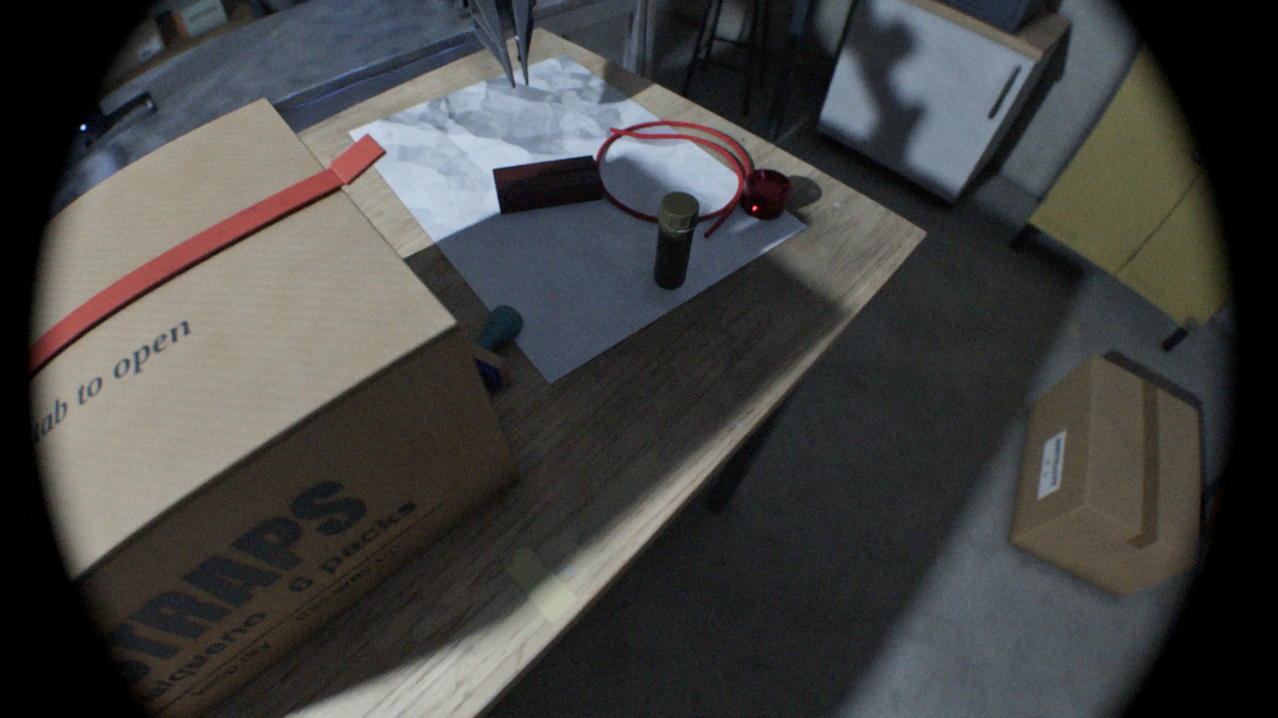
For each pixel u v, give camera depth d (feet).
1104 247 4.752
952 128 5.094
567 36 3.604
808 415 4.270
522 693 3.102
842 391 4.411
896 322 4.857
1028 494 3.740
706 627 3.363
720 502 3.727
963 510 3.854
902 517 3.815
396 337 0.663
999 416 4.329
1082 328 4.941
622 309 1.434
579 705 3.080
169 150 0.885
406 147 1.808
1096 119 4.523
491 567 1.052
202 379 0.615
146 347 0.636
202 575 0.627
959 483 3.977
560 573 1.052
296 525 0.708
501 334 1.291
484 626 0.990
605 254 1.547
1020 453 4.137
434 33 2.250
